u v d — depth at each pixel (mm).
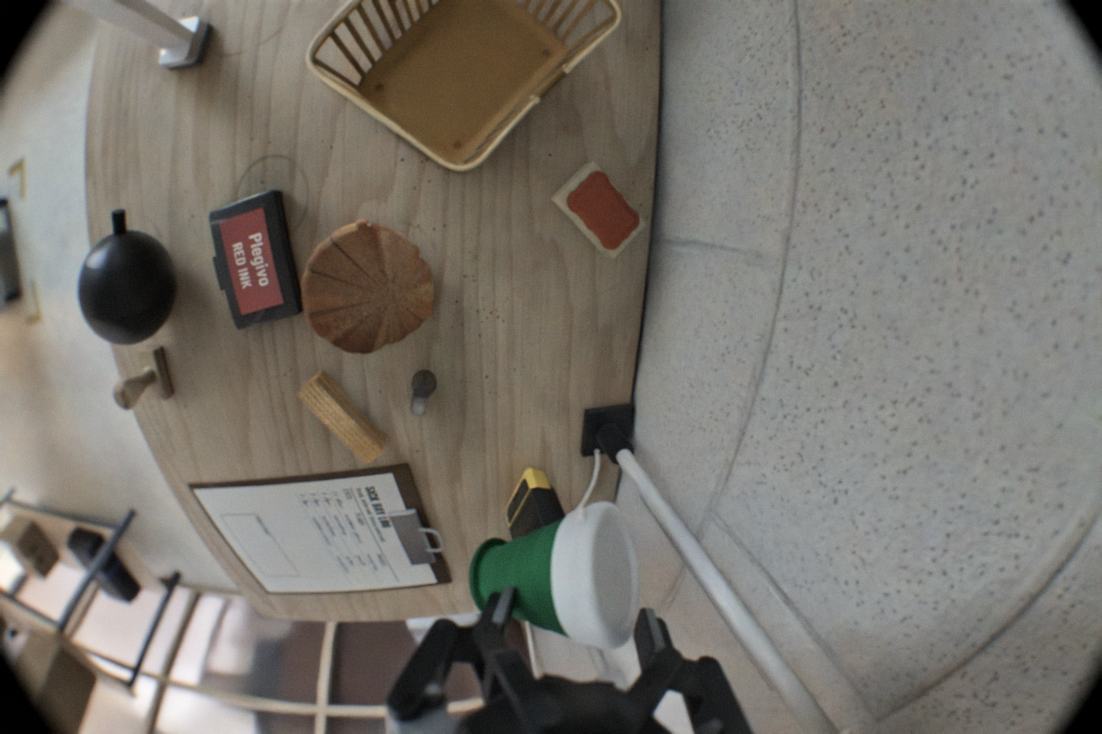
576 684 106
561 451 389
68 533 622
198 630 1337
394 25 183
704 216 250
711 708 93
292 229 226
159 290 158
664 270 314
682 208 275
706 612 260
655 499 279
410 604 433
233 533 302
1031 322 55
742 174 203
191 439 252
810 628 152
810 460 172
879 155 108
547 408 361
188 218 185
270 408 274
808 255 165
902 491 113
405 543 368
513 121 179
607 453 352
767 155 178
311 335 264
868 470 134
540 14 209
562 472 402
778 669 133
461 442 348
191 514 278
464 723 79
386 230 231
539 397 353
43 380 532
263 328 246
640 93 260
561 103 249
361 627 1446
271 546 325
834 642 132
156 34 77
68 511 721
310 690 1025
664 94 266
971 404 82
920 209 96
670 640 143
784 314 188
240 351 245
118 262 120
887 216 113
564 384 356
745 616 171
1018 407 61
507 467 377
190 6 98
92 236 139
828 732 88
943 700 55
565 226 294
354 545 358
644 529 379
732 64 181
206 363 236
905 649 88
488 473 373
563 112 252
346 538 350
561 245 300
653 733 81
